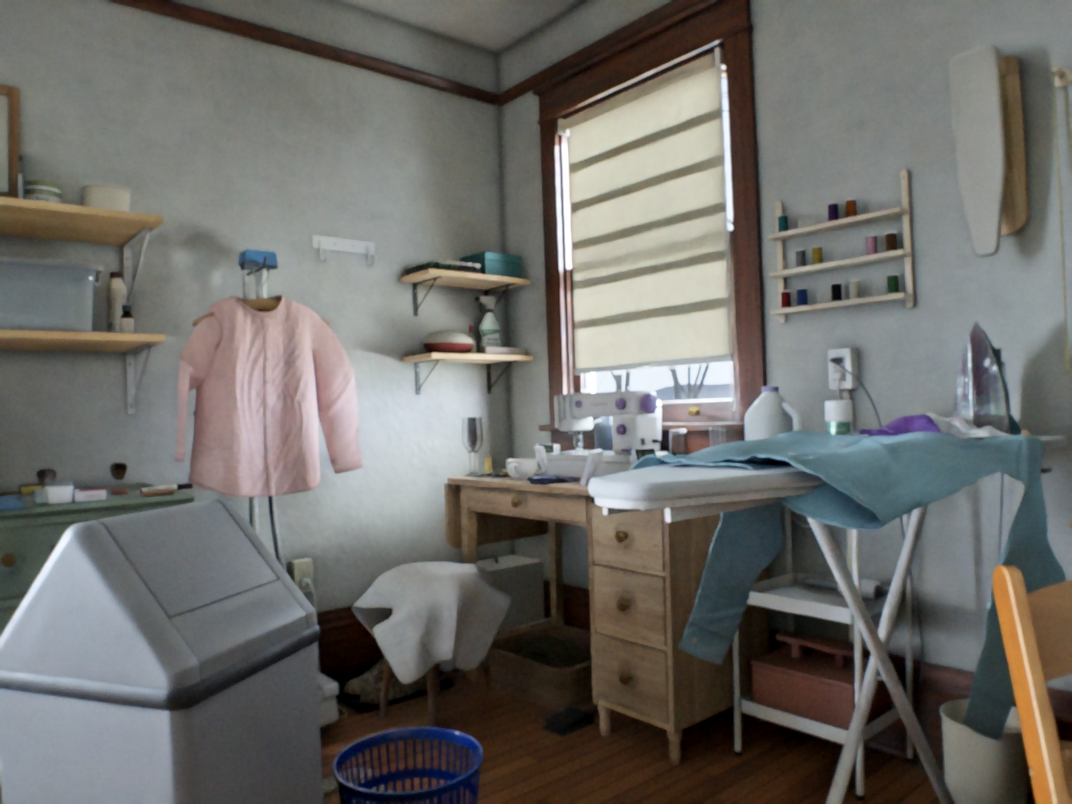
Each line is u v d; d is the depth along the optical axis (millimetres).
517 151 3341
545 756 2179
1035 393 1838
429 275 2955
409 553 3082
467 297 3293
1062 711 1785
